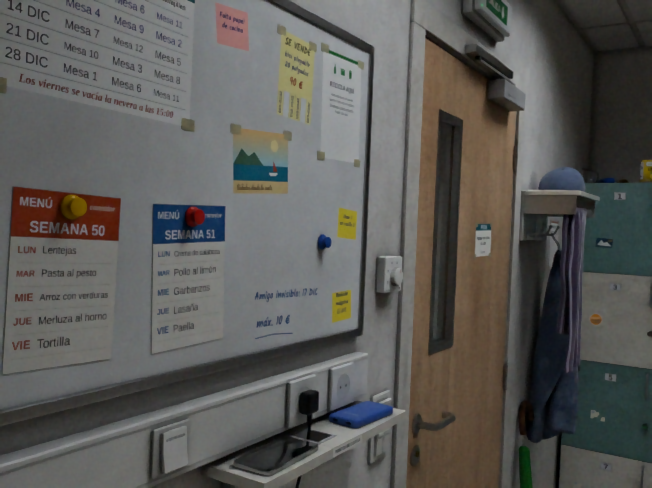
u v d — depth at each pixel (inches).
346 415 48.93
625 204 117.10
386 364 60.72
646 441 115.26
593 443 120.05
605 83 136.05
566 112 118.01
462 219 75.78
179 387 37.91
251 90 41.46
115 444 32.55
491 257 85.48
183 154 36.66
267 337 44.12
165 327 36.07
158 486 36.87
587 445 120.62
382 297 59.38
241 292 41.56
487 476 88.46
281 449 41.79
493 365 88.40
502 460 93.01
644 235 115.43
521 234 94.63
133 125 33.55
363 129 53.98
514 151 91.60
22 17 28.11
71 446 30.36
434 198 68.49
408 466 66.07
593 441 120.05
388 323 60.67
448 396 74.64
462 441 79.35
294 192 46.01
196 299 38.05
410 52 61.50
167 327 36.19
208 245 38.70
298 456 40.84
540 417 102.07
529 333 103.47
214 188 38.96
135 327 34.29
